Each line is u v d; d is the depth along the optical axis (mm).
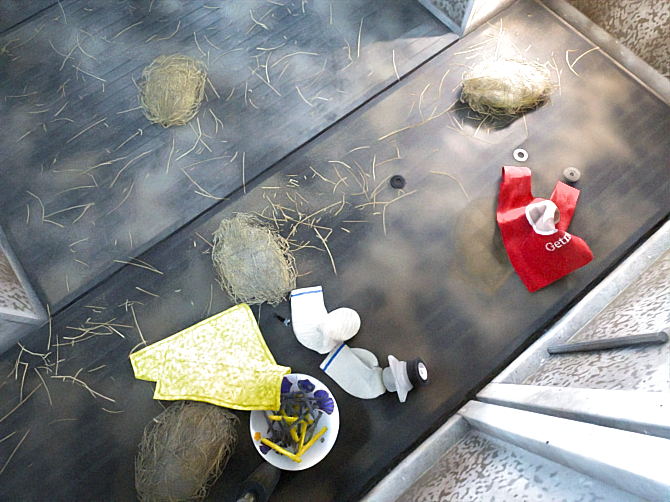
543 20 1160
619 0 1073
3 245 987
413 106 1080
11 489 815
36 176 1043
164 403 860
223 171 1033
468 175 1011
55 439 843
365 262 945
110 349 897
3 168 1054
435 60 1126
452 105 1074
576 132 1040
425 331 893
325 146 1048
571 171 1002
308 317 904
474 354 873
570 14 1204
